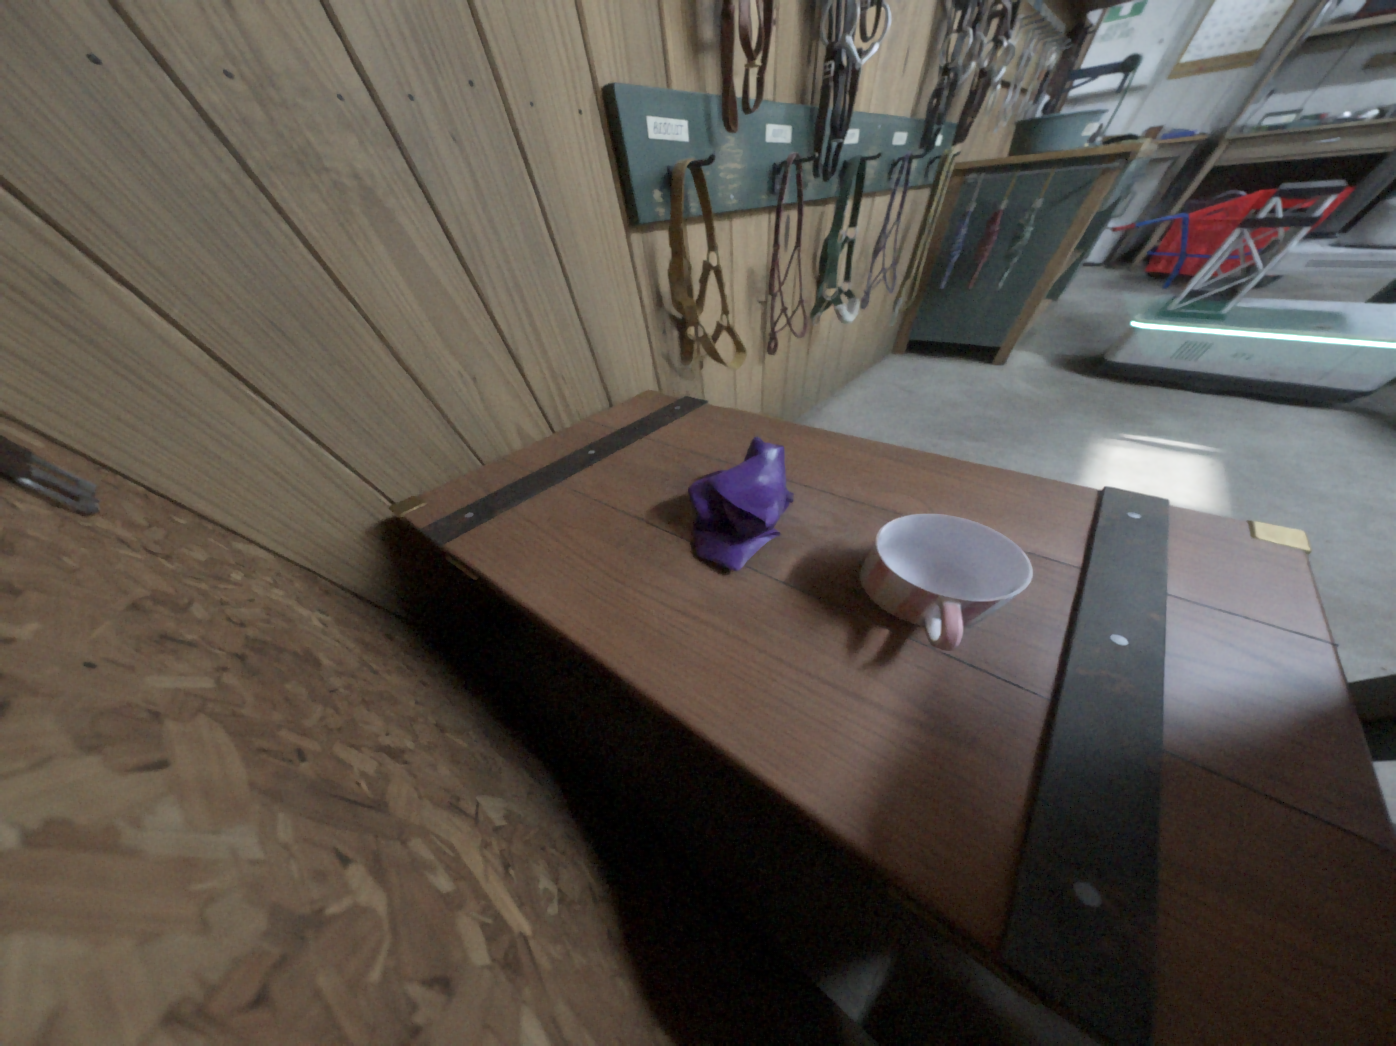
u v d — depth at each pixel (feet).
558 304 1.921
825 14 2.103
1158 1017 0.531
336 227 1.256
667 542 1.343
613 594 1.182
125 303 1.045
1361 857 0.633
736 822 1.837
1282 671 0.863
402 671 1.375
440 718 1.223
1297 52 7.719
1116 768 0.739
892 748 0.806
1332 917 0.587
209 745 0.537
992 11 3.386
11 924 0.282
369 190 1.268
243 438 1.339
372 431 1.608
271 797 0.531
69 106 0.872
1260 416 4.198
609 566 1.276
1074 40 5.188
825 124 2.416
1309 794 0.698
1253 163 8.805
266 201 1.133
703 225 2.335
